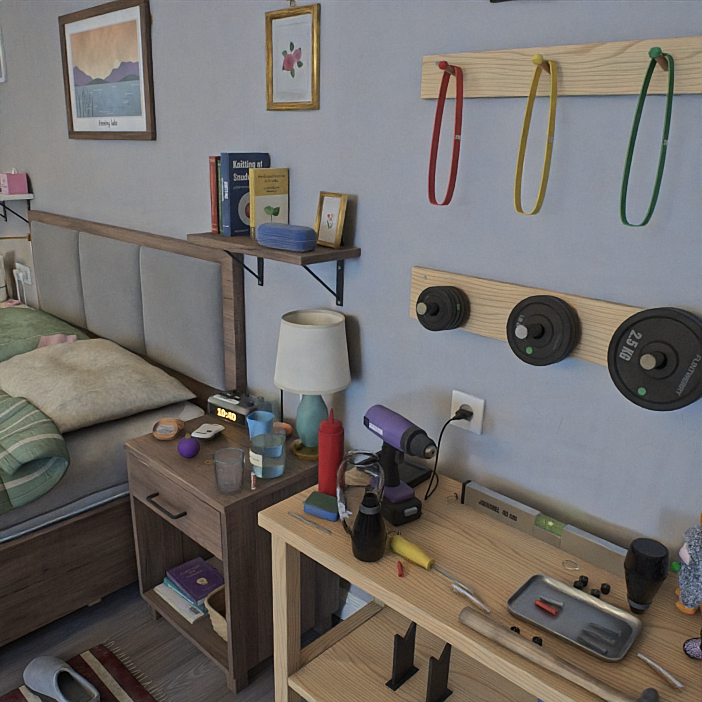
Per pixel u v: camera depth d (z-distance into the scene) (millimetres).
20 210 3070
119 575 1906
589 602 1119
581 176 1197
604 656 985
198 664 1778
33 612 1729
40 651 1803
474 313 1401
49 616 1767
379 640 1609
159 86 2065
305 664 1532
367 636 1621
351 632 1633
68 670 1642
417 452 1253
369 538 1207
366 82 1494
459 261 1423
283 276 1839
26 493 1625
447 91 1331
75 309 2692
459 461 1541
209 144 1948
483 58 1260
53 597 1763
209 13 1823
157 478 1683
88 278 2528
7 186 2843
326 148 1623
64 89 2469
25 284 3220
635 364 1119
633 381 1124
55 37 2481
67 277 2674
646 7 1059
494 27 1251
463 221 1394
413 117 1425
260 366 2003
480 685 1477
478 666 1532
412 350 1569
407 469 1554
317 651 1570
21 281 3250
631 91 1087
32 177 2895
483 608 1101
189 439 1674
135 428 1918
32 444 1623
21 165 2954
